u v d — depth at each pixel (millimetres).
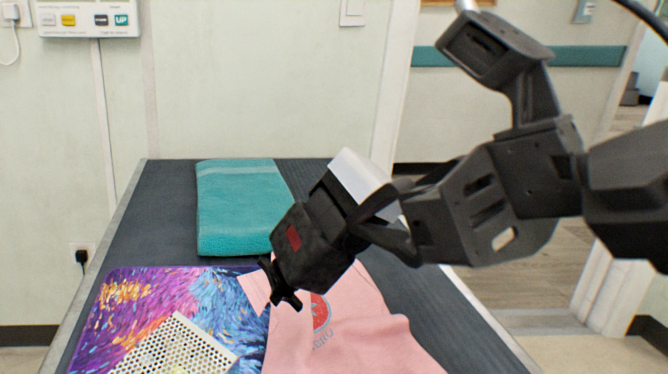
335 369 393
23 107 1014
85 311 477
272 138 1060
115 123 1035
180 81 999
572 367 1225
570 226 1998
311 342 408
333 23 956
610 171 153
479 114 2458
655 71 4279
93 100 1011
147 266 558
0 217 1129
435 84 2383
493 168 204
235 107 1027
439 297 499
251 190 742
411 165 2571
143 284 518
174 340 392
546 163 185
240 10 940
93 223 1143
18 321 1267
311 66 992
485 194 191
